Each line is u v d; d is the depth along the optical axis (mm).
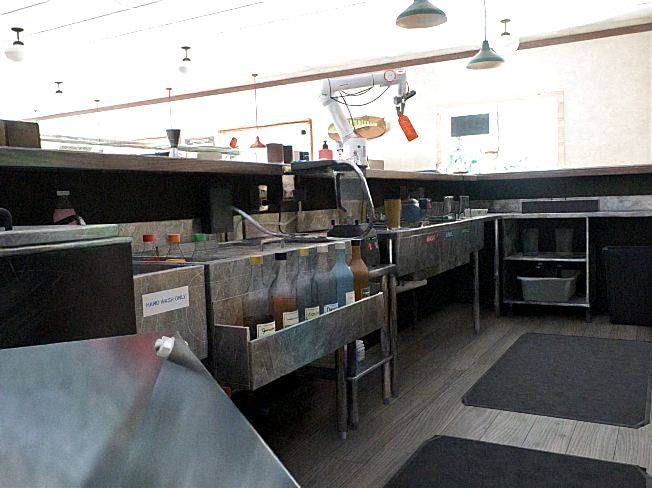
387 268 2562
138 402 399
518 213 4416
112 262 1198
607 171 4198
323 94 3829
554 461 2044
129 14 6302
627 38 7479
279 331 1629
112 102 11578
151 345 408
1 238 1010
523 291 4349
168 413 346
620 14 6947
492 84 8318
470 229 3654
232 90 10443
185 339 1483
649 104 7421
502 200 4831
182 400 330
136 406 399
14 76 8998
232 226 2376
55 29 6711
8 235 1021
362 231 2472
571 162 7907
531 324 4183
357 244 2155
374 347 3701
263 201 2549
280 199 2821
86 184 1875
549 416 2461
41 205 1740
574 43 7775
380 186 3812
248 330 1526
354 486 1926
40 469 373
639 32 7408
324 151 3452
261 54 8222
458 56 8495
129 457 393
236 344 1539
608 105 7641
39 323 1059
